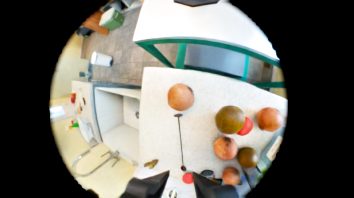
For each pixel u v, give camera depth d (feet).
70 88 5.076
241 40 0.447
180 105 0.563
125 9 3.348
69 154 1.150
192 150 0.867
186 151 0.897
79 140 1.740
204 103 0.721
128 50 4.198
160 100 0.866
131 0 2.907
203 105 0.728
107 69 5.193
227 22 0.441
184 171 0.988
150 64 3.925
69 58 4.121
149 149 1.102
